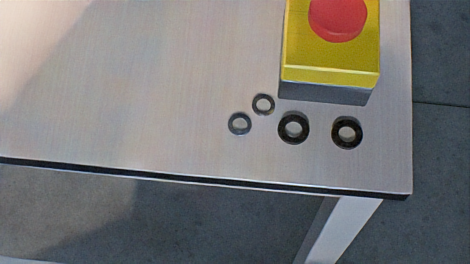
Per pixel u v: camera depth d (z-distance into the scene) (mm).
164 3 552
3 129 508
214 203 1395
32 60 531
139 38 539
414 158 1438
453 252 1362
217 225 1378
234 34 542
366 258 1356
